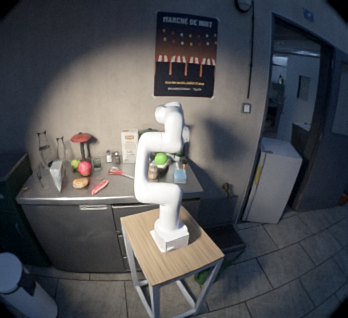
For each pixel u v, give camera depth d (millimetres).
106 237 1148
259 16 1111
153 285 627
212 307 1200
